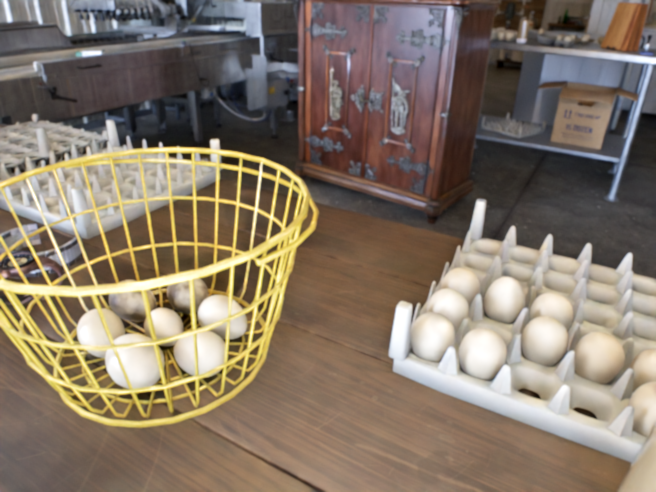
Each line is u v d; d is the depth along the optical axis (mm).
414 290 614
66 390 446
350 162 2808
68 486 358
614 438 387
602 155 2901
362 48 2487
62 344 331
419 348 462
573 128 3049
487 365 433
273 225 772
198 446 396
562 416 404
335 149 2848
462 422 425
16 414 418
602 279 627
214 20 3414
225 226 765
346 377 473
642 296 572
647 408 378
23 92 2061
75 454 384
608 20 4140
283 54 3610
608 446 392
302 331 535
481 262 651
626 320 494
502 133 3268
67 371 468
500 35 2904
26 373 463
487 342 434
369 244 722
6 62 2280
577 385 438
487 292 529
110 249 690
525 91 4092
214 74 3047
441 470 381
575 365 453
